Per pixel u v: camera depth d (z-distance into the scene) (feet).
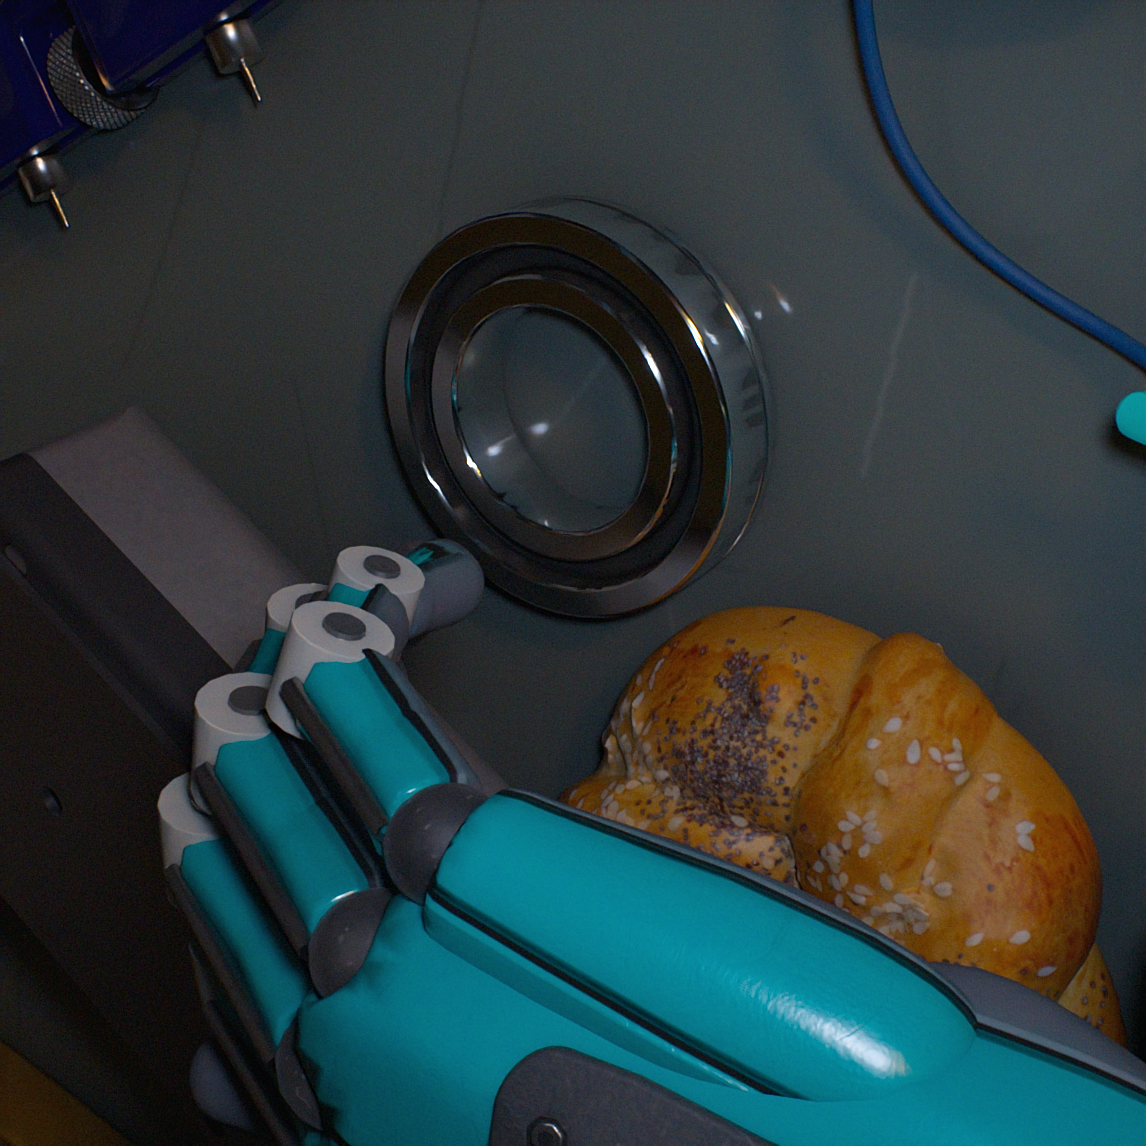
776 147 0.890
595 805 0.968
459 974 0.533
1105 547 0.867
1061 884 0.866
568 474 1.016
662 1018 0.505
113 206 1.132
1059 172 0.823
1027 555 0.889
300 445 1.113
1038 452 0.869
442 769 0.552
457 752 0.562
